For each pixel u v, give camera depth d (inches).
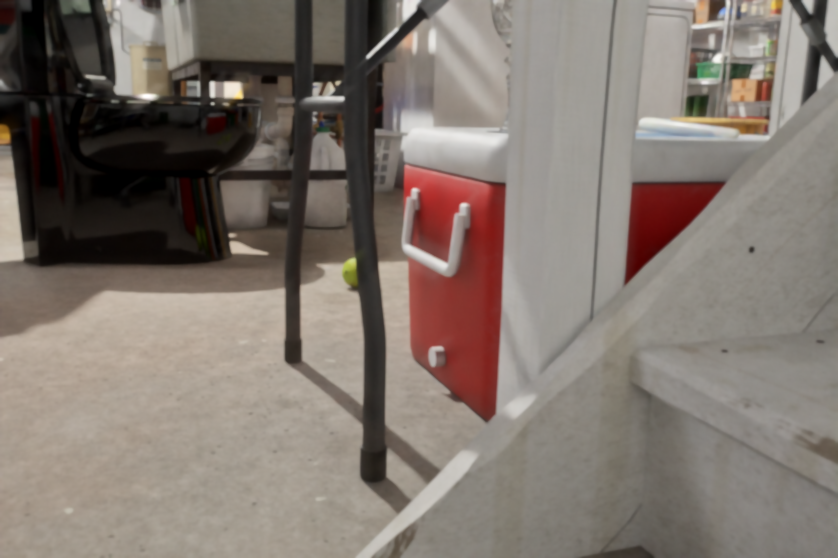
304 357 50.20
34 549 28.19
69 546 28.44
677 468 27.07
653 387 26.41
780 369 25.62
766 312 29.26
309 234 97.10
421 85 144.75
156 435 38.00
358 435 38.61
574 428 27.37
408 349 52.41
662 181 39.34
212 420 39.95
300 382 45.70
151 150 72.99
